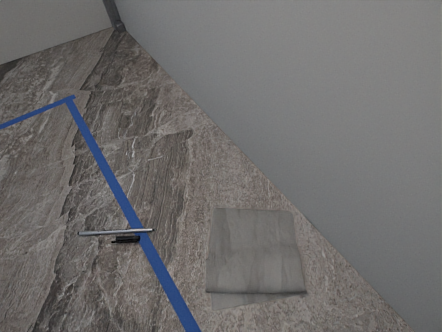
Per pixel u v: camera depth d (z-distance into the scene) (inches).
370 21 7.96
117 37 32.61
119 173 20.62
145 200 19.17
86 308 15.15
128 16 29.55
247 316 14.73
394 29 7.52
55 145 22.47
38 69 29.02
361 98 9.59
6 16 27.16
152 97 25.84
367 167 11.04
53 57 30.33
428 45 7.03
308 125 12.87
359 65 9.00
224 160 21.13
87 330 14.51
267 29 11.88
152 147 22.10
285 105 13.61
